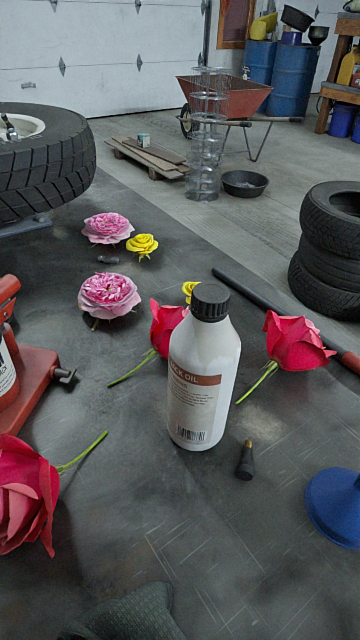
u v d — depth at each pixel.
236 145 4.247
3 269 0.664
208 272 0.681
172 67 5.143
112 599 0.280
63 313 0.579
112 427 0.429
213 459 0.404
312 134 4.753
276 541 0.344
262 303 0.598
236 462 0.402
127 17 4.477
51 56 4.252
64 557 0.328
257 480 0.388
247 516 0.360
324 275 1.848
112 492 0.373
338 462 0.407
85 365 0.500
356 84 4.153
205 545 0.340
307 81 4.967
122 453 0.405
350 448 0.420
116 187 0.966
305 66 4.829
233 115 3.470
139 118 5.032
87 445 0.411
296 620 0.300
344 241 1.674
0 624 0.290
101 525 0.349
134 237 0.698
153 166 3.298
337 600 0.311
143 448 0.411
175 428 0.389
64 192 0.656
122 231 0.735
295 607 0.306
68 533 0.343
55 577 0.316
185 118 4.122
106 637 0.267
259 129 4.832
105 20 4.361
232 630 0.293
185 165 3.321
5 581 0.312
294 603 0.308
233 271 0.687
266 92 3.395
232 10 5.273
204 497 0.373
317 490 0.362
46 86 4.392
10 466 0.325
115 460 0.399
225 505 0.367
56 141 0.614
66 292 0.620
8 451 0.344
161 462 0.399
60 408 0.446
